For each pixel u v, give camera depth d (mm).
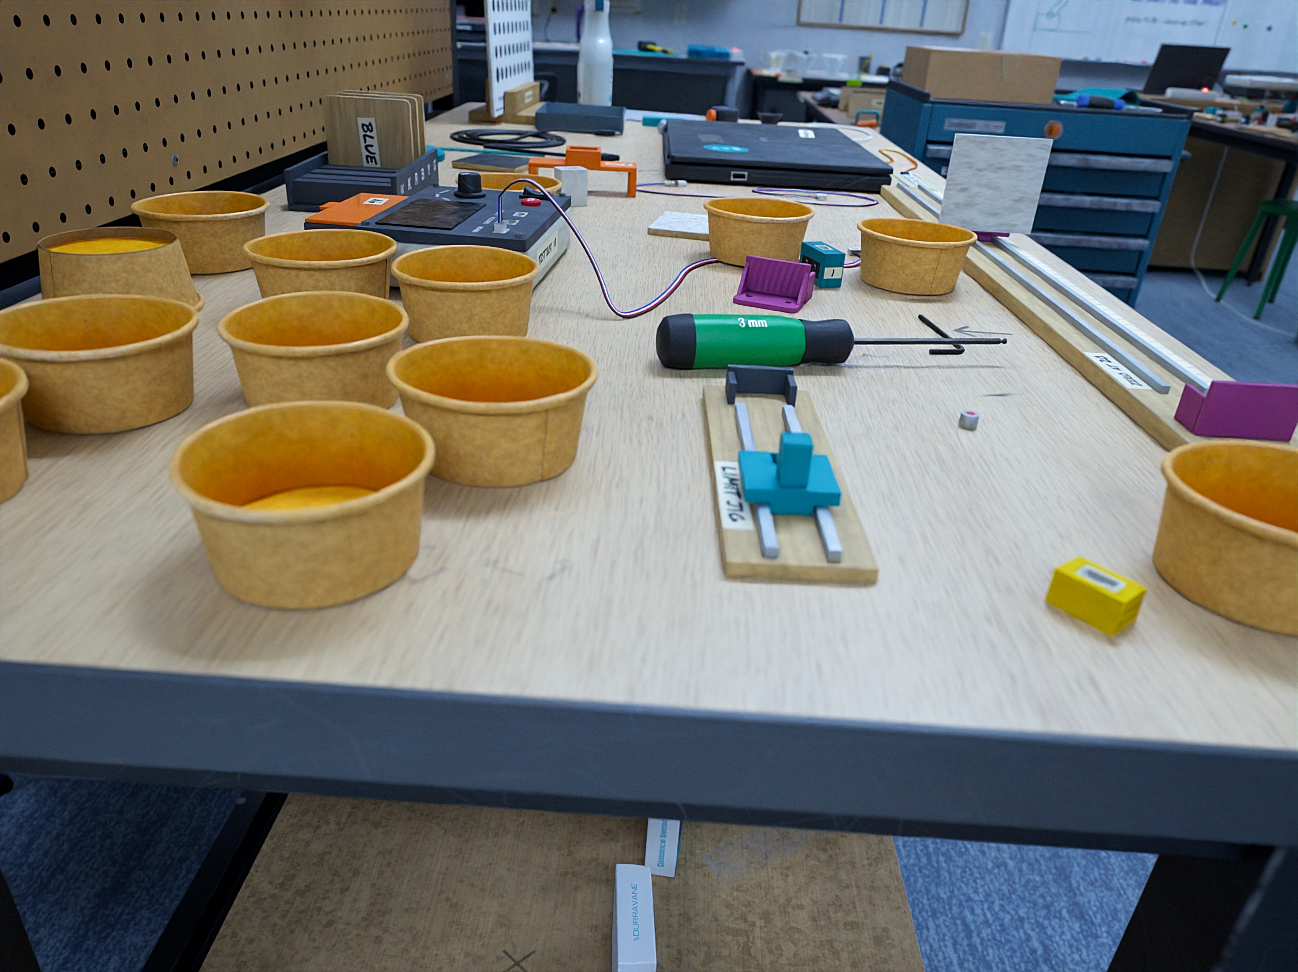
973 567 303
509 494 329
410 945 612
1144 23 5406
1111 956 1203
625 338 487
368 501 247
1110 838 315
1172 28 5413
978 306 581
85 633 247
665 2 5463
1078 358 481
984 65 2097
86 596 262
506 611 267
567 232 631
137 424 357
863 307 564
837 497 311
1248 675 260
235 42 729
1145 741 234
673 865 665
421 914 633
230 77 725
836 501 311
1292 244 4087
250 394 367
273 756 244
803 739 235
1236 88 4399
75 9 536
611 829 707
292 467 306
